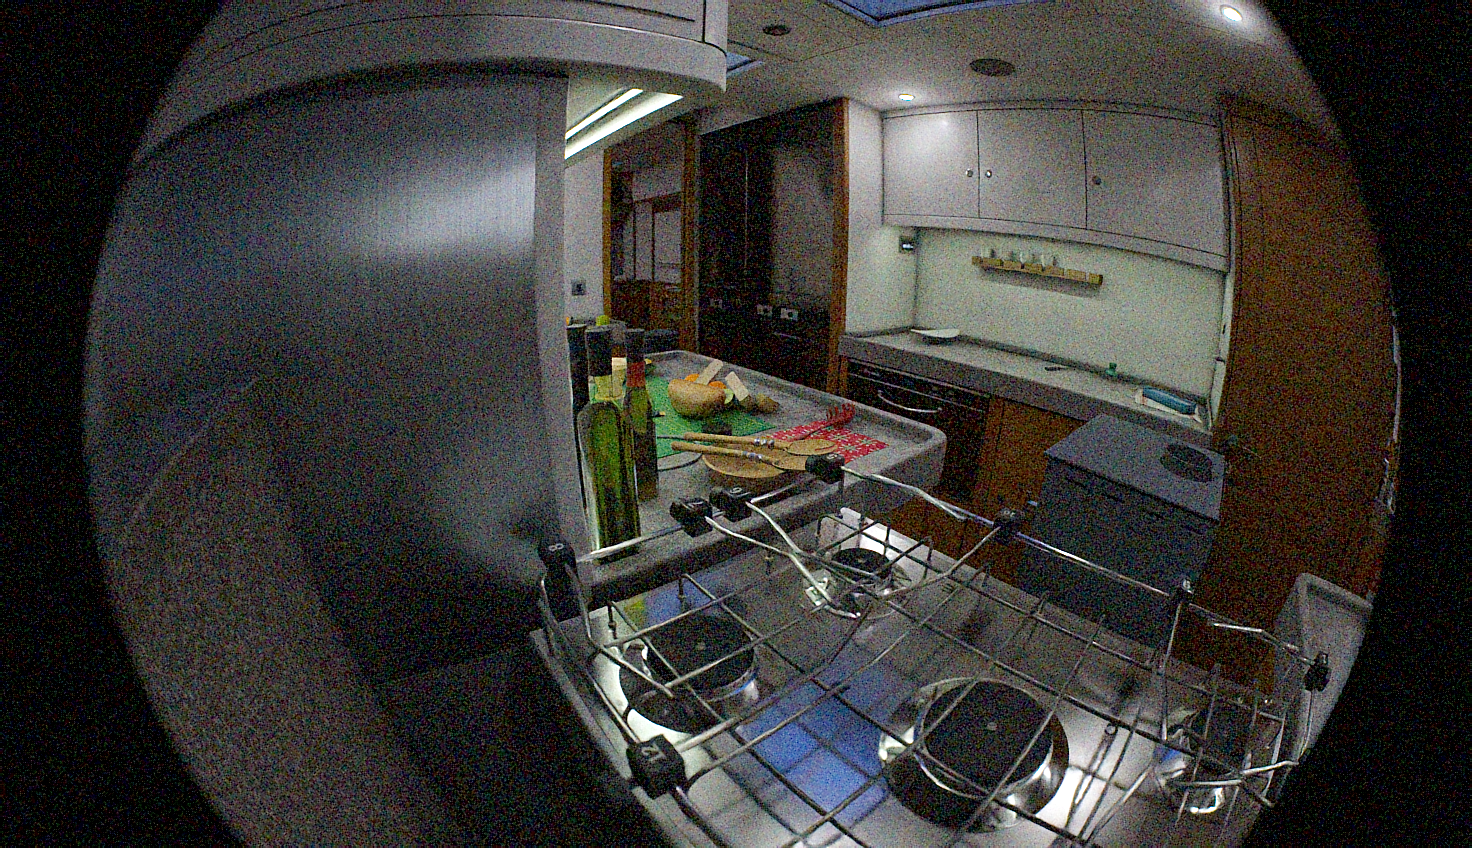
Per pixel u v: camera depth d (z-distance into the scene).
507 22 0.299
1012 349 2.178
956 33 1.093
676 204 5.042
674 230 5.156
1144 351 1.638
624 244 6.132
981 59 1.241
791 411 1.262
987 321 2.275
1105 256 1.701
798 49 1.412
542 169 0.398
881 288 2.386
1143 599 0.751
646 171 4.866
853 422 1.188
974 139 1.774
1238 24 0.302
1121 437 1.032
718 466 0.896
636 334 0.730
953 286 2.389
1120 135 1.252
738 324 2.856
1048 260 1.881
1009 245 2.083
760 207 2.524
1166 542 0.709
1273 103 0.486
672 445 0.875
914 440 1.076
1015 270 2.010
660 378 1.560
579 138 0.727
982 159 1.776
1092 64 0.991
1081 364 1.896
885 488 0.878
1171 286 1.468
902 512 0.976
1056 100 1.415
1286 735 0.140
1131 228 1.341
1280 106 0.461
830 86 1.799
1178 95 0.894
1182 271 1.407
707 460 0.858
